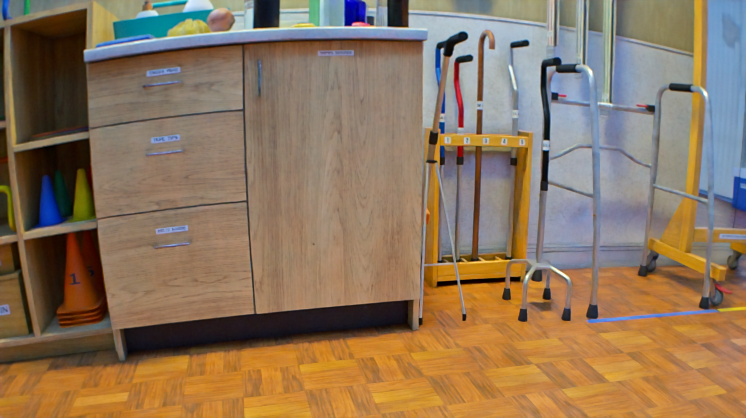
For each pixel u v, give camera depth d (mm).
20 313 1519
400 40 1417
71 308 1603
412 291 1723
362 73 1422
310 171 1499
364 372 1527
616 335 1781
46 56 1484
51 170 1653
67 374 1490
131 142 1328
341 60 1393
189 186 1423
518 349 1671
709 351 1681
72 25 1380
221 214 1479
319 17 1518
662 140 2333
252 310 1613
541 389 1450
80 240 1851
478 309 1967
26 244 1441
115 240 1420
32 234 1417
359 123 1479
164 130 1342
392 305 1803
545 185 1796
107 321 1645
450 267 2162
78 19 1316
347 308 1767
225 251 1524
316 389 1439
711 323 1908
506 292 2052
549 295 2071
